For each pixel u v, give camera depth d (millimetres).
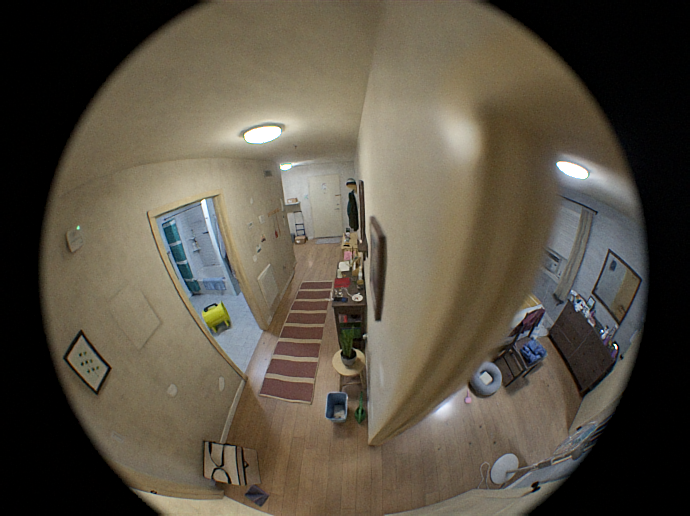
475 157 86
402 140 271
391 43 132
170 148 550
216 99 351
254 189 2165
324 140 1673
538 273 119
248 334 2378
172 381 715
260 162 2223
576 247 1020
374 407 911
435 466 739
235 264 1885
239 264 1890
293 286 3473
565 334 1030
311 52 240
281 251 3235
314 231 5698
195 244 3490
